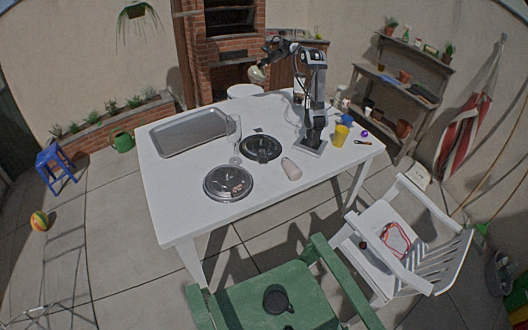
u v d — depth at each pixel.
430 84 1.390
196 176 0.830
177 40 1.566
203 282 1.115
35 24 0.877
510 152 0.734
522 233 0.649
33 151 1.911
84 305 1.054
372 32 1.678
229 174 0.798
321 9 2.081
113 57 1.791
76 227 1.461
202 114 1.136
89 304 1.065
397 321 0.961
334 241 0.907
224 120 1.085
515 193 0.744
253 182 0.799
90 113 2.003
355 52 2.072
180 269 1.284
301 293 0.769
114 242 1.392
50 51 1.254
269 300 0.697
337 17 1.960
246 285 0.801
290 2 2.112
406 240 0.868
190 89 2.018
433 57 1.109
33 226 1.264
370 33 1.710
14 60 0.975
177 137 1.002
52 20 0.998
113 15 1.407
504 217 0.910
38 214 1.314
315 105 0.760
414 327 0.901
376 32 1.523
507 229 0.868
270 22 2.295
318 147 0.906
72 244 1.354
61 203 1.630
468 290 0.938
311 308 0.726
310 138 0.868
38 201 1.648
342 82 2.539
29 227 1.425
